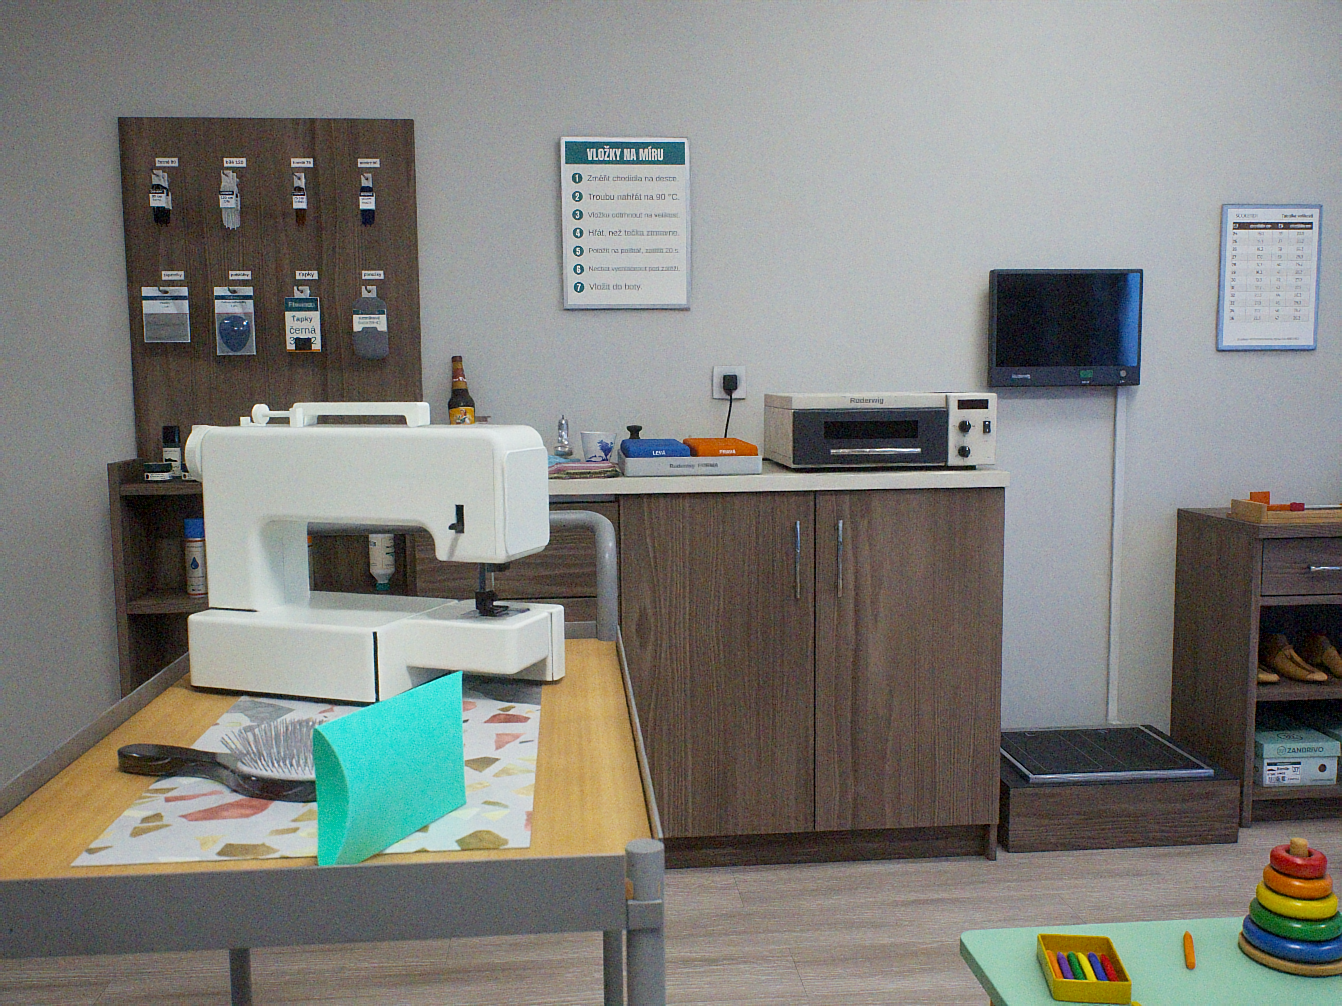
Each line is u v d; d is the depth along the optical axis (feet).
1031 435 10.729
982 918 8.355
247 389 10.050
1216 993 4.303
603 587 4.866
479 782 3.184
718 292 10.366
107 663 10.270
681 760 8.989
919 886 8.887
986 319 10.584
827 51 10.228
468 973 7.657
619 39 10.076
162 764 3.254
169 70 9.810
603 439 9.607
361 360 10.102
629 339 10.346
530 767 3.302
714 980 7.537
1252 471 10.935
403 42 9.937
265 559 4.201
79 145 9.813
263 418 4.145
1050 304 10.401
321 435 4.001
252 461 4.104
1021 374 10.448
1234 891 8.747
